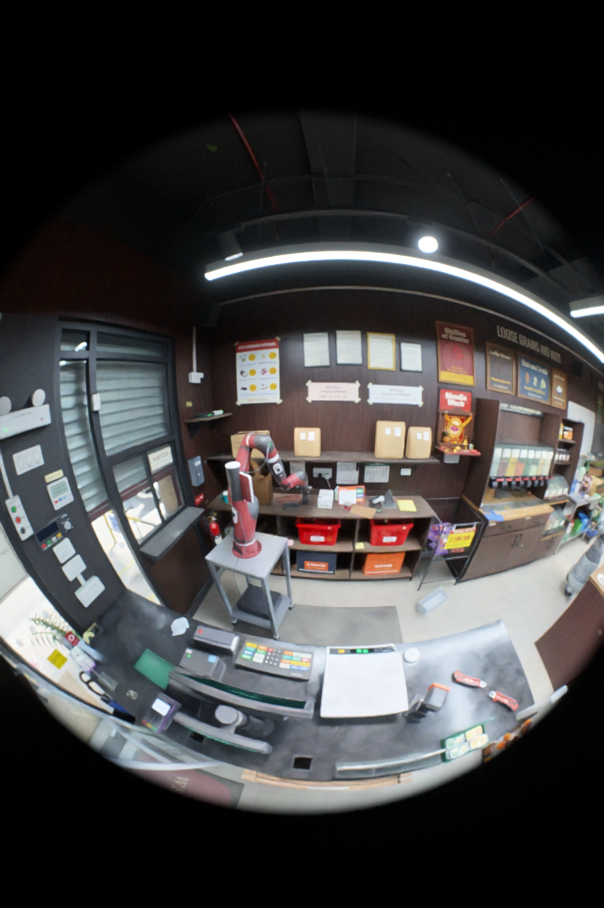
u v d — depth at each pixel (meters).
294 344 1.730
